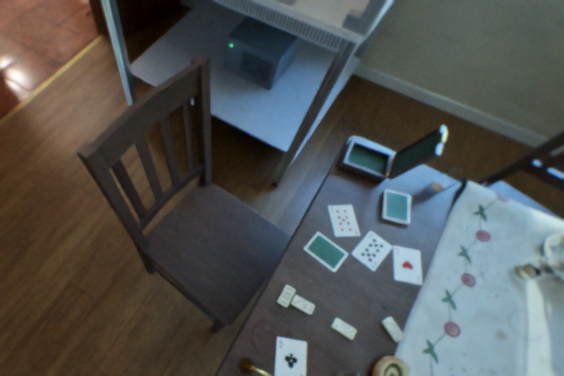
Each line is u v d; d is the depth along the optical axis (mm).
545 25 1332
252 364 527
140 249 969
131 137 632
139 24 2057
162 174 1626
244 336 577
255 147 1704
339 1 868
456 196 705
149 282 1390
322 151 1698
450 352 569
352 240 659
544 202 1581
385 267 635
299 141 1247
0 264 1417
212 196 1050
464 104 1749
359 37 814
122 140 610
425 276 628
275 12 863
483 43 1492
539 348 569
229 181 1613
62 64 1957
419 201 699
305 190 1595
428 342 575
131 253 1445
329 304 603
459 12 1449
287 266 634
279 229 1003
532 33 1373
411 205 695
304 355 564
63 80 1897
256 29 1466
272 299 606
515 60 1478
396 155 711
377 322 590
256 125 1462
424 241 659
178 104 689
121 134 596
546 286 620
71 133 1731
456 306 603
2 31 2077
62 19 2135
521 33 1392
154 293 1370
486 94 1653
